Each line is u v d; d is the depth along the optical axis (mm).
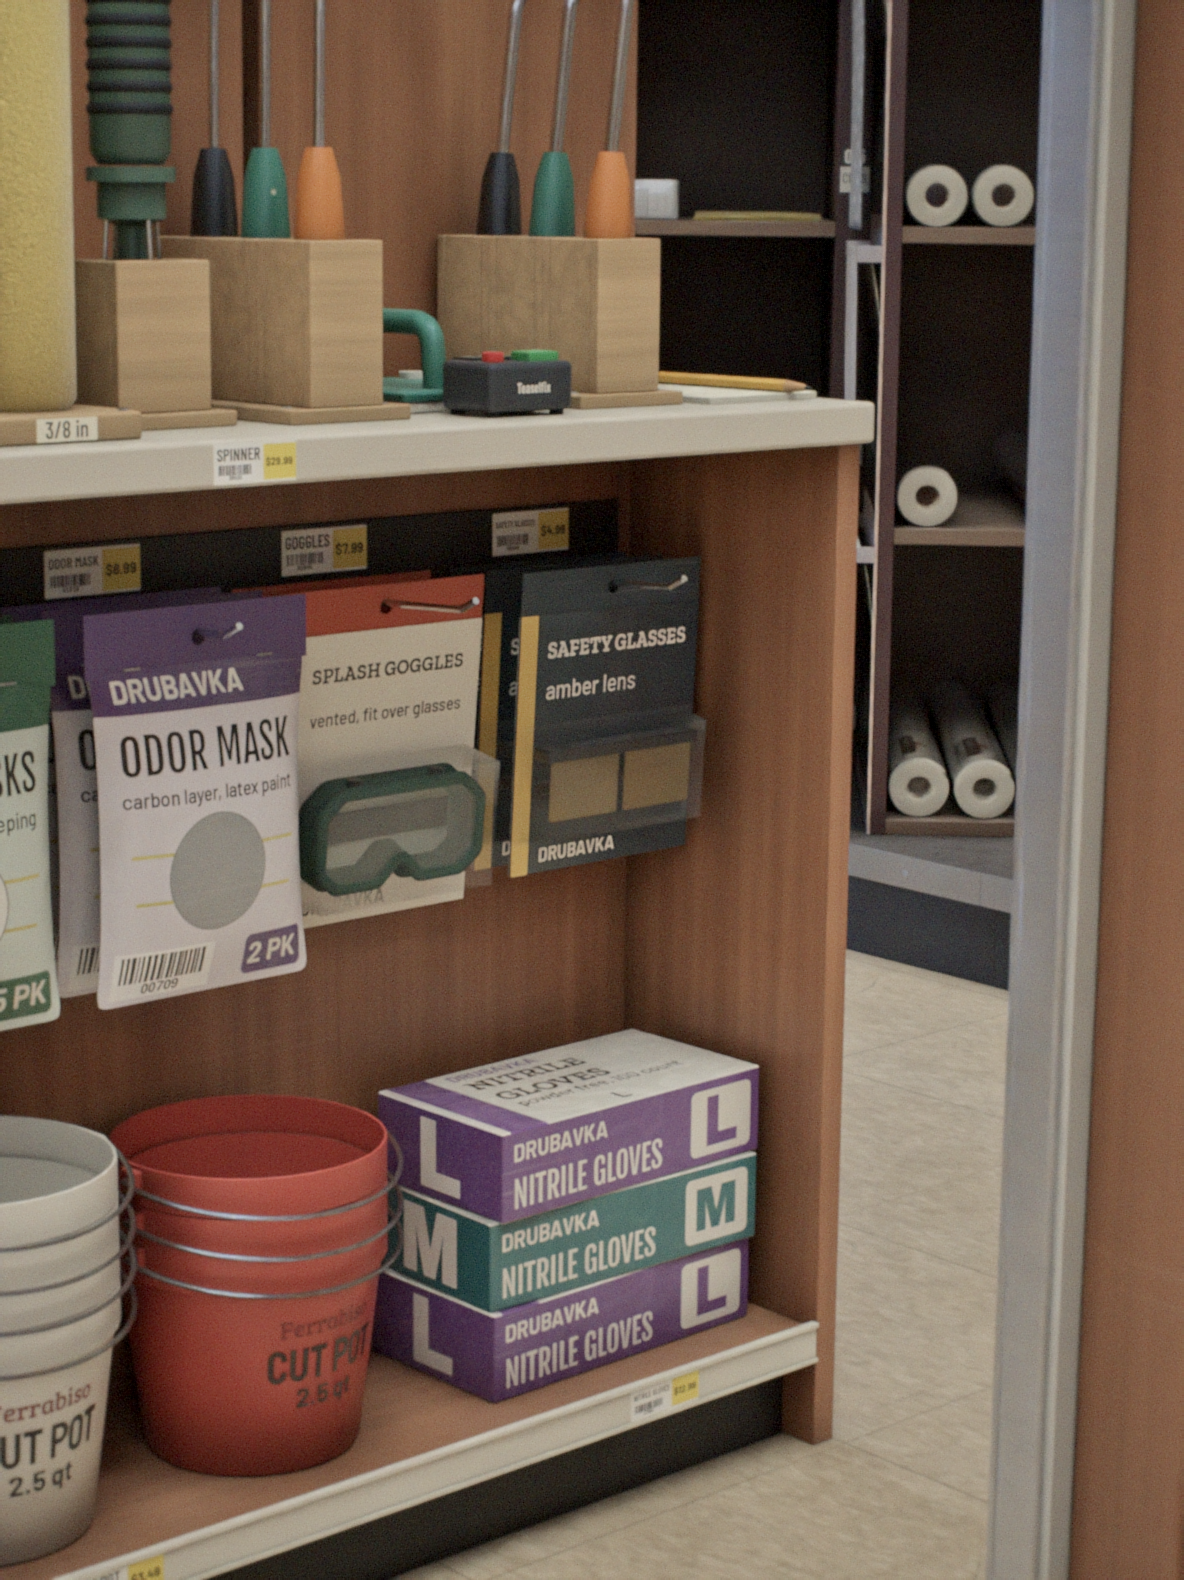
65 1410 1563
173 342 1555
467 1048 1924
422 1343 1831
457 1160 1793
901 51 3032
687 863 1949
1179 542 516
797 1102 1901
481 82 1827
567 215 1765
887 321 3085
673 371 4020
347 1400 1705
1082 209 513
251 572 1751
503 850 1869
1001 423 3662
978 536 3125
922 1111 2637
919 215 3073
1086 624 527
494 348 1786
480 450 1603
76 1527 1597
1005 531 3122
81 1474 1589
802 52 3930
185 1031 1773
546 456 1635
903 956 3139
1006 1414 561
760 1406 1932
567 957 1970
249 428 1563
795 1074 1899
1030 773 538
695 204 3976
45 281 1456
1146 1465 548
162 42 1531
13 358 1456
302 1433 1684
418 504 1830
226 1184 1630
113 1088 1745
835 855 1857
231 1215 1624
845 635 1833
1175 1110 533
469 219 1837
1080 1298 555
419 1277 1830
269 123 1630
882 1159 2505
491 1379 1787
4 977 1549
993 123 3593
